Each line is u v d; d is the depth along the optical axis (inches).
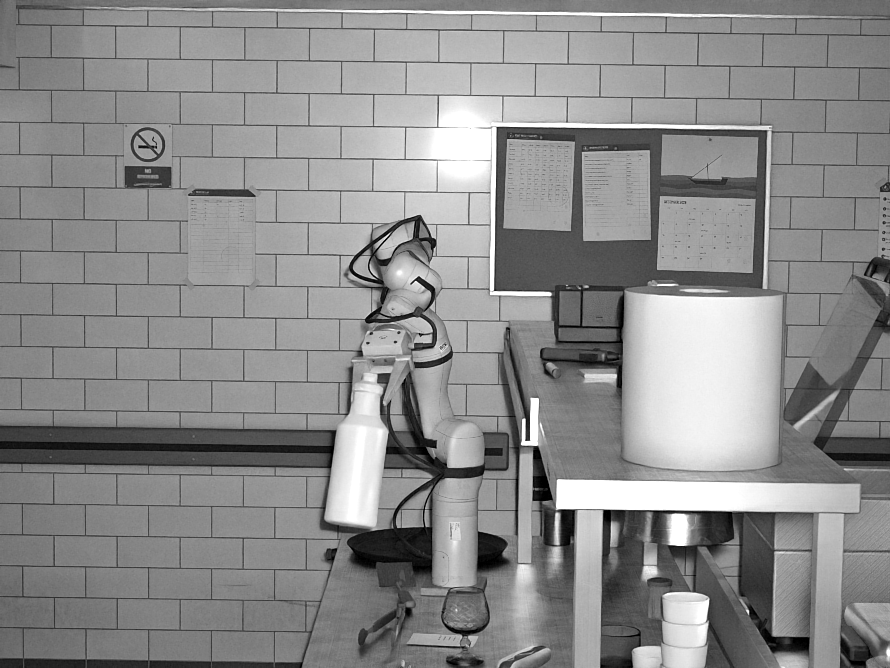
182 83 241.85
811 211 242.69
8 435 245.24
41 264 244.08
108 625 248.29
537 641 140.99
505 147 241.91
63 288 244.35
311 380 245.16
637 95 241.54
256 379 245.21
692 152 241.74
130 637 248.41
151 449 245.20
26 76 241.93
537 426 105.48
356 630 143.53
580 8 240.76
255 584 247.65
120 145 242.63
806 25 240.58
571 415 107.48
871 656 126.92
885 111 241.48
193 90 241.92
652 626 145.88
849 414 245.02
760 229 242.59
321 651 137.41
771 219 242.83
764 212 242.35
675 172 241.99
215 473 246.37
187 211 243.32
